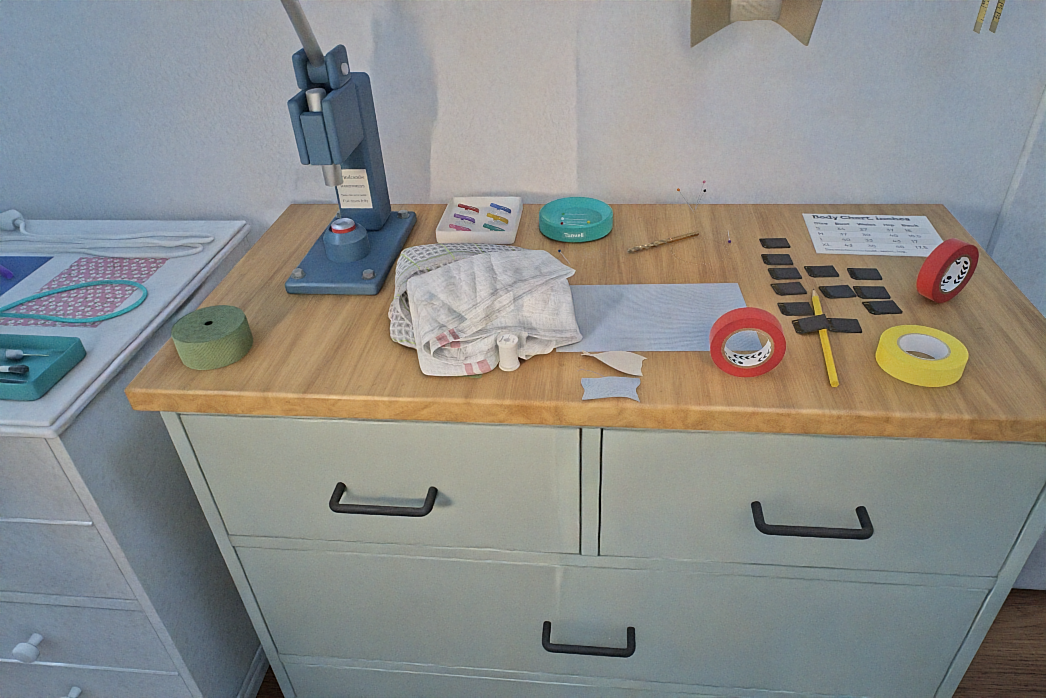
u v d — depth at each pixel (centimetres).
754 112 92.9
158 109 101.3
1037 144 89.7
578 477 72.2
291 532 82.1
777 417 62.6
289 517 80.6
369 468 74.6
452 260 73.4
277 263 89.3
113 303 86.9
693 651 87.0
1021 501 67.8
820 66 88.9
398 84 95.7
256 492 78.7
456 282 69.7
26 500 77.6
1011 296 75.3
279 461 75.5
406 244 91.9
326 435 72.5
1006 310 73.2
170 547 89.8
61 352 78.0
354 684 99.8
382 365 70.4
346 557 83.6
